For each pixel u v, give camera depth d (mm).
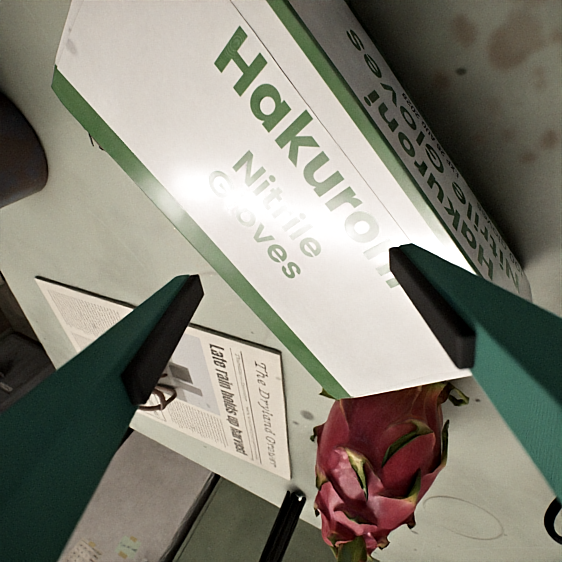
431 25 135
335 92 106
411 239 122
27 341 2681
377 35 143
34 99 243
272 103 115
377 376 168
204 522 1885
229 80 117
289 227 140
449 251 119
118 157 157
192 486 1966
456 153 155
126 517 1840
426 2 132
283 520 403
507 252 155
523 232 162
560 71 127
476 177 158
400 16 137
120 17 120
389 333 150
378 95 118
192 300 66
